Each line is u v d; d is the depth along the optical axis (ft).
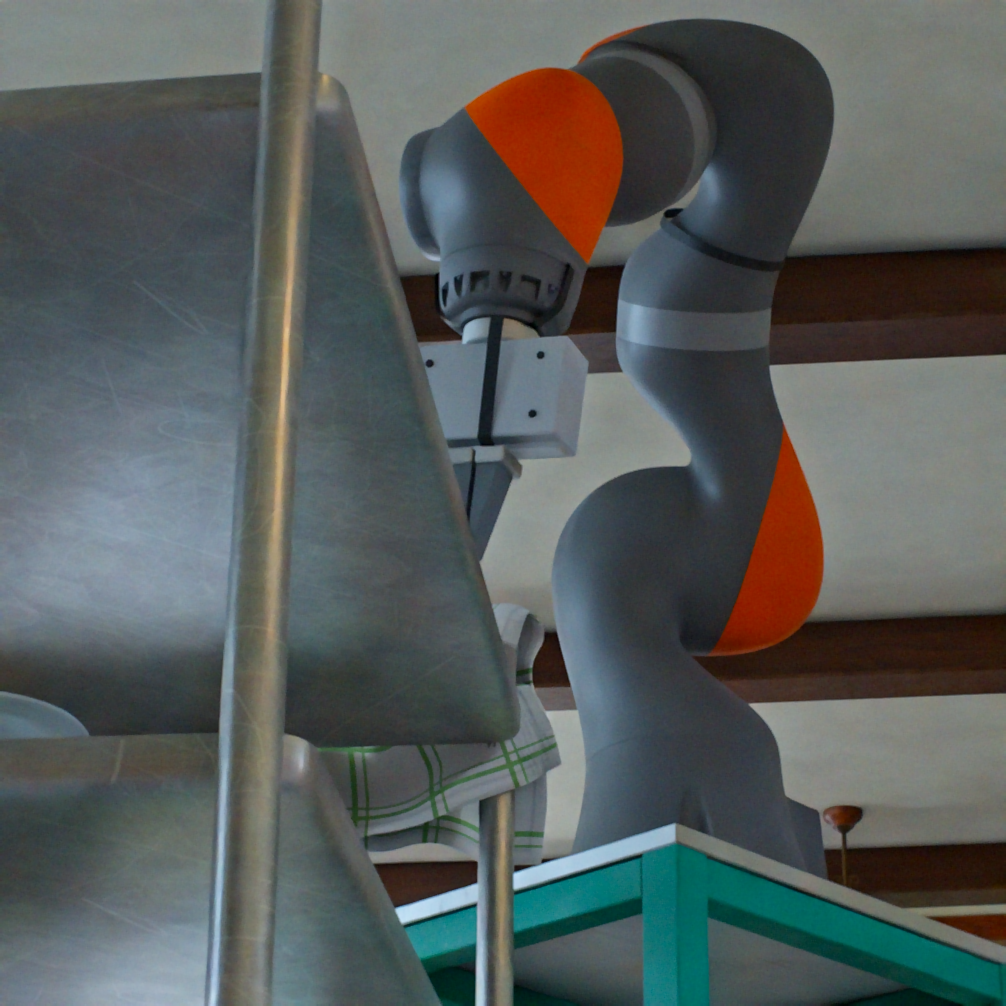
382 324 4.411
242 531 3.457
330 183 4.036
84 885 3.762
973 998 7.289
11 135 3.921
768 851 7.181
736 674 20.071
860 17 13.507
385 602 5.396
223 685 3.382
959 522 18.687
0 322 4.410
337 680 5.760
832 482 18.153
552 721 22.045
